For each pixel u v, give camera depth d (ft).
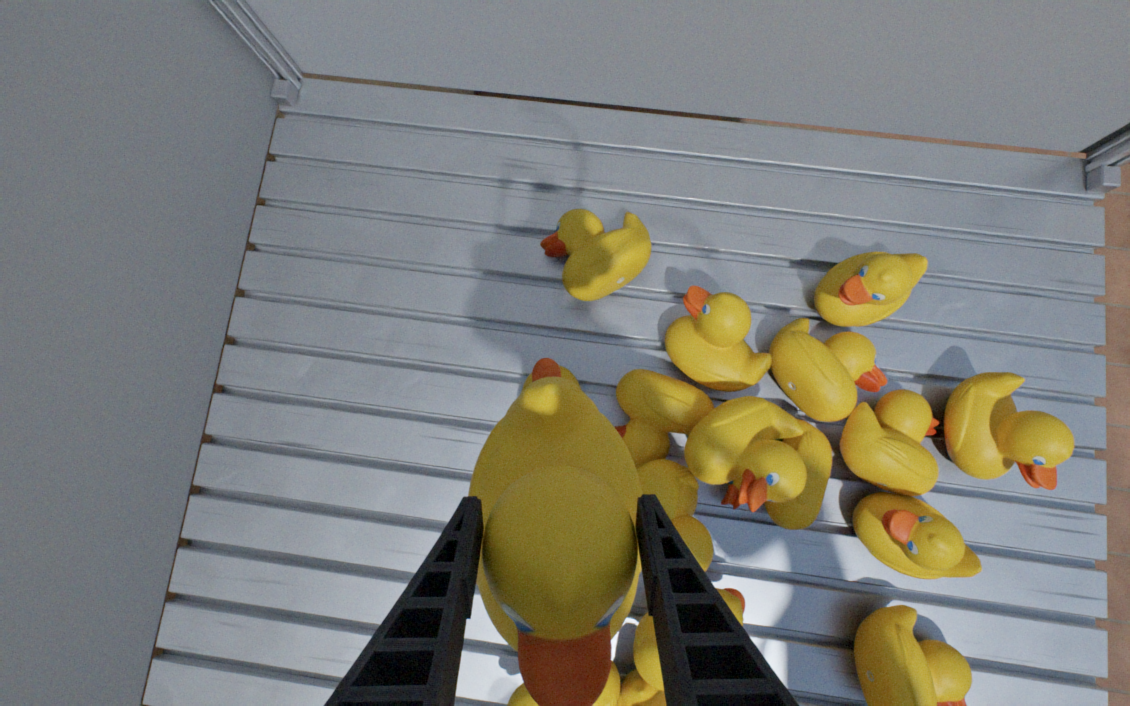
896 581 1.617
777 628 1.612
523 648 0.464
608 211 1.819
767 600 1.621
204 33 1.556
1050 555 1.650
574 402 0.596
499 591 0.458
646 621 1.463
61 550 1.324
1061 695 1.557
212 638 1.659
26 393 1.197
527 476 0.507
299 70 1.904
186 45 1.500
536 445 0.612
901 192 1.794
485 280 1.798
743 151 1.834
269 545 1.694
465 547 0.450
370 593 1.663
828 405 1.520
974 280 1.747
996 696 1.562
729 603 1.402
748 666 0.371
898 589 1.650
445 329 1.778
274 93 1.860
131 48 1.340
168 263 1.533
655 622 0.436
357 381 1.762
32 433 1.221
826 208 1.795
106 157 1.311
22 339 1.174
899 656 1.419
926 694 1.383
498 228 1.864
